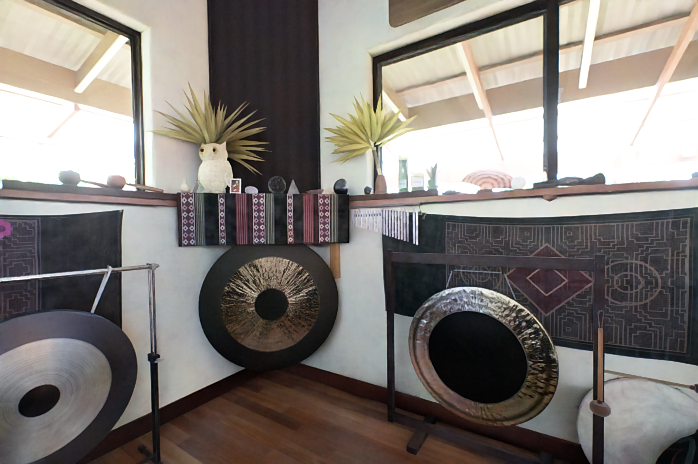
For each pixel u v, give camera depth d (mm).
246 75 1897
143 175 1635
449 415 1593
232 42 1875
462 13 1520
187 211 1631
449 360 1415
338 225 1801
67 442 1113
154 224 1600
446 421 1602
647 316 1182
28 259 1206
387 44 1754
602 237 1246
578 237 1286
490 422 1346
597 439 1129
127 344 1254
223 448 1446
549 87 1413
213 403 1825
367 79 1833
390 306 1559
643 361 1200
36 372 1034
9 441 991
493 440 1477
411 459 1362
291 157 1966
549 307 1356
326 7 1951
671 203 1146
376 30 1770
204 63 1829
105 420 1205
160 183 1624
